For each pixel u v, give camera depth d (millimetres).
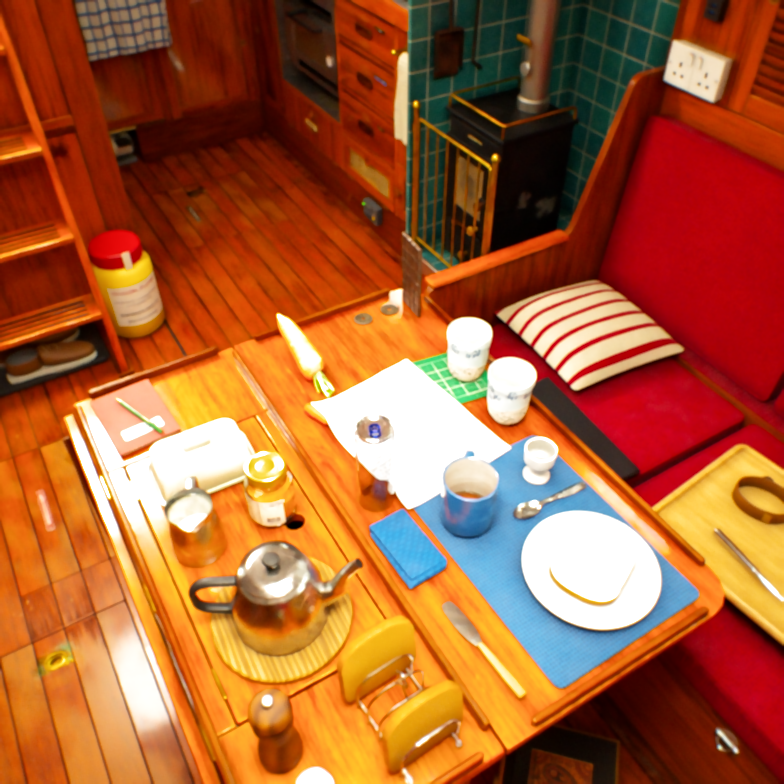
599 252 1996
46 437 2249
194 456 1130
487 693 926
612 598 995
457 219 2016
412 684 934
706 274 1712
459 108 1860
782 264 1551
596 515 1099
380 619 999
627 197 1866
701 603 1016
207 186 3352
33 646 1766
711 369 1790
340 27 2684
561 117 1820
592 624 972
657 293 1860
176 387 1327
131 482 1166
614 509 1128
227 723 901
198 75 3409
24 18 2016
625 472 1530
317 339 1422
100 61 3162
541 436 1240
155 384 1333
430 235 2199
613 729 1621
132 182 3381
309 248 2985
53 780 1550
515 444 1223
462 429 1251
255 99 3613
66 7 2050
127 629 1795
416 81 1854
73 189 2361
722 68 1564
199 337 2586
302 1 2994
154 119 3422
